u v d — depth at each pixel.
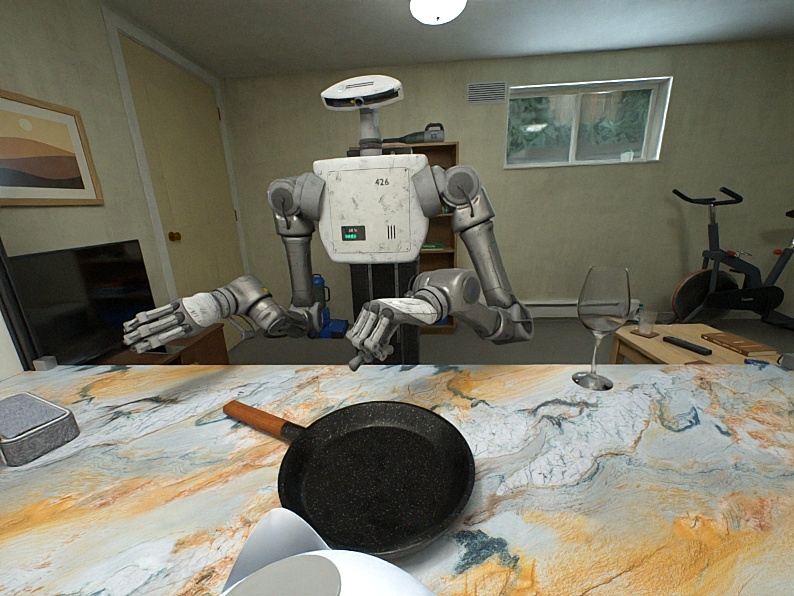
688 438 0.488
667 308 2.873
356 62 2.404
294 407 0.602
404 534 0.358
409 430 0.519
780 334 2.520
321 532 0.359
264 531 0.160
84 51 1.483
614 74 2.413
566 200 2.679
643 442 0.483
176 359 1.469
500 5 1.766
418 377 0.687
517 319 0.809
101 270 1.329
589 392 0.611
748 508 0.377
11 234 1.200
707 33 2.178
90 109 1.506
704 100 2.422
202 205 2.301
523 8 1.803
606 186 2.629
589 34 2.126
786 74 2.345
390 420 0.534
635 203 2.651
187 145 2.158
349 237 0.888
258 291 0.732
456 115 2.557
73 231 1.420
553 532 0.359
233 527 0.380
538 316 2.897
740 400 0.570
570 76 2.435
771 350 1.363
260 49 2.148
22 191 1.224
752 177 2.543
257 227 2.910
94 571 0.339
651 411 0.551
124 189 1.676
